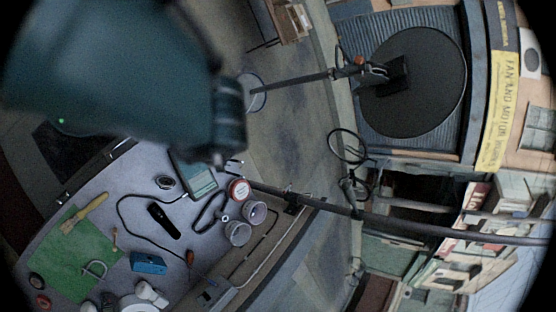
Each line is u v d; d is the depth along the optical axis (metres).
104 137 0.774
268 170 1.919
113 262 0.321
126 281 0.343
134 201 0.389
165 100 0.062
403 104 0.624
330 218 3.457
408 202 3.015
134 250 0.379
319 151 2.758
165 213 0.461
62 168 0.560
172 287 0.463
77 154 0.640
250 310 0.432
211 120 0.111
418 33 0.512
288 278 0.573
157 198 0.442
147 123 0.061
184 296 0.499
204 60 0.081
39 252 0.140
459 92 0.387
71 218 0.237
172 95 0.064
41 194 0.431
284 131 2.062
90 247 0.274
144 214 0.411
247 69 1.567
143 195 0.409
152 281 0.410
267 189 0.812
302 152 2.388
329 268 4.048
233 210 0.659
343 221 4.215
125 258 0.354
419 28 0.508
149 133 0.070
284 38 1.252
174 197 0.483
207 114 0.096
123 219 0.362
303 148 2.398
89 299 0.229
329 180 3.171
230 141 0.128
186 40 0.062
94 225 0.294
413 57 0.542
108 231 0.325
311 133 2.525
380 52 0.760
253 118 1.693
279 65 1.892
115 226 0.342
